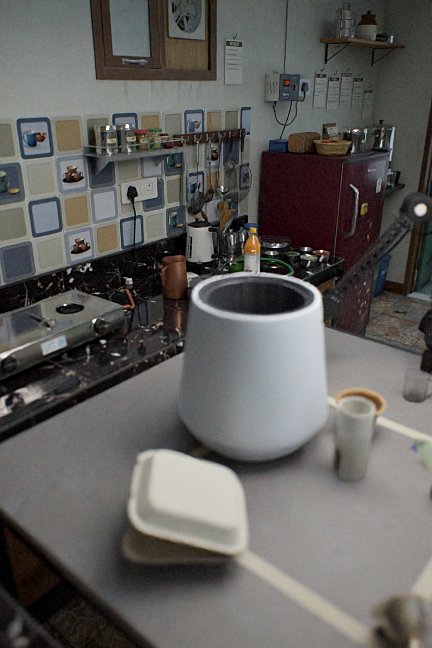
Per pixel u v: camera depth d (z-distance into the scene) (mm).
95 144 2283
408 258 4442
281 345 1175
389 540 1098
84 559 1051
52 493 1218
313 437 1416
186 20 2700
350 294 3276
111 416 1499
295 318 1174
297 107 3397
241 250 3075
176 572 1024
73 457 1335
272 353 1175
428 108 3992
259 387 1195
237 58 2834
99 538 1099
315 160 2955
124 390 1626
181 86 2585
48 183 2157
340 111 3830
